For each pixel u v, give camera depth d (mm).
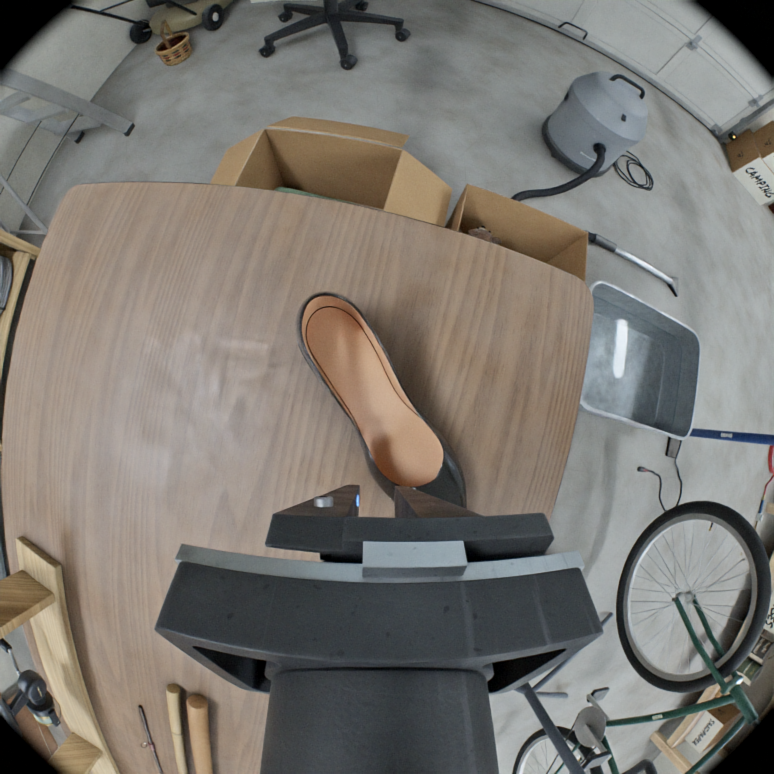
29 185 907
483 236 911
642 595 1132
